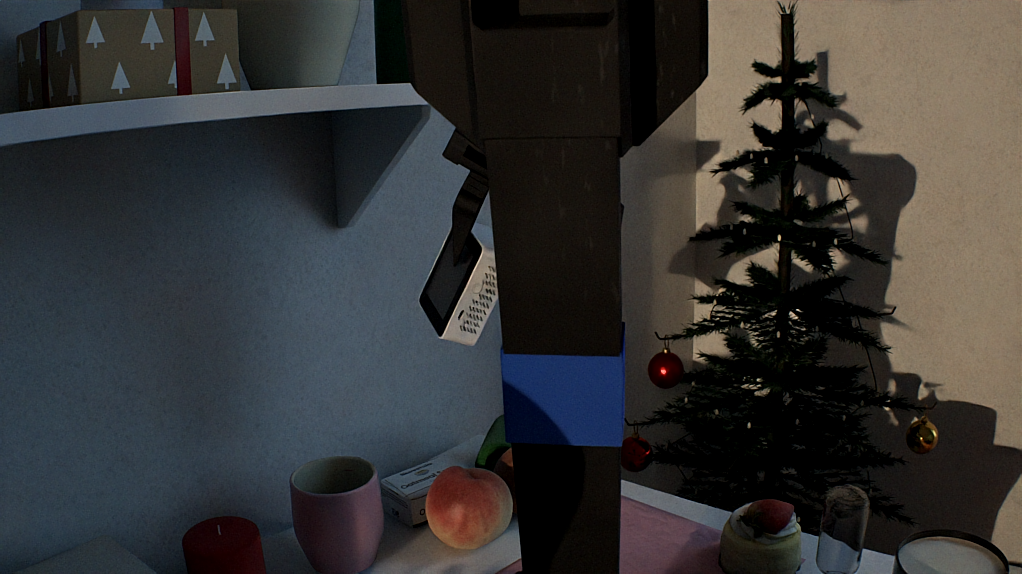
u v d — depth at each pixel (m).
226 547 0.611
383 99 0.616
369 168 0.772
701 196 1.452
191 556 0.603
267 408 0.777
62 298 0.599
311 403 0.820
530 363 0.273
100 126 0.441
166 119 0.476
